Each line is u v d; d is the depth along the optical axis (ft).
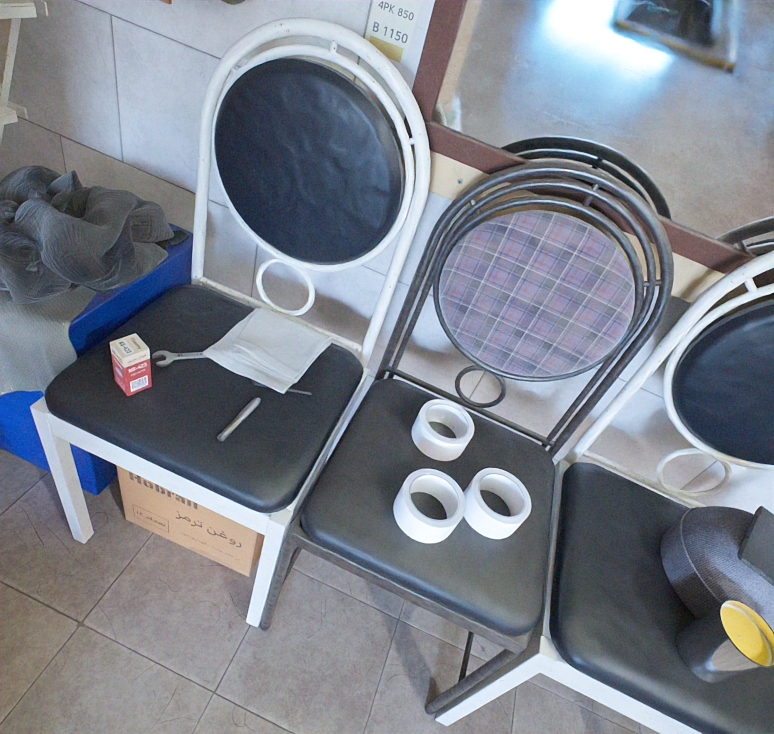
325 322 3.898
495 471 2.639
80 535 3.333
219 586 3.480
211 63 2.968
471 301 2.729
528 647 2.412
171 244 3.259
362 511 2.429
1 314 2.519
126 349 2.348
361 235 2.765
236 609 3.403
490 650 3.682
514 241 2.437
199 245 3.202
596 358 2.708
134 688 2.934
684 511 3.004
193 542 3.504
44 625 3.031
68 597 3.173
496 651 3.689
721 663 2.128
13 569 3.198
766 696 2.275
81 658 2.966
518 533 2.588
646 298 2.511
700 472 3.595
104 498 3.696
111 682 2.924
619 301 2.447
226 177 2.804
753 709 2.214
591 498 2.869
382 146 2.416
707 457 3.499
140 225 2.966
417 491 2.598
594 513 2.792
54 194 3.018
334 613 3.569
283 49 2.399
